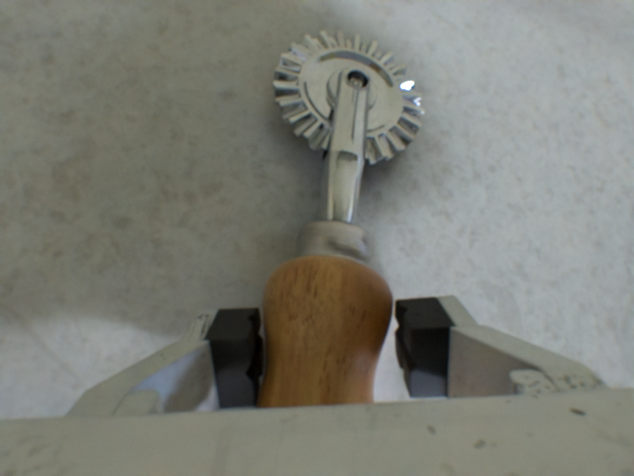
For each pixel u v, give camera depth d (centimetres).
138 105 11.7
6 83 11.0
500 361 7.1
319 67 12.6
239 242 11.4
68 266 10.3
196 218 11.3
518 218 13.9
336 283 8.4
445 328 8.1
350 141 11.0
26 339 9.7
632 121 16.5
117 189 11.0
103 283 10.4
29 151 10.7
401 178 13.2
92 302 10.2
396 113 12.5
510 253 13.5
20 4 11.6
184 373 7.6
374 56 13.3
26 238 10.2
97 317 10.1
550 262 13.8
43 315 9.9
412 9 15.1
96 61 11.7
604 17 17.7
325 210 10.5
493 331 7.8
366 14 14.5
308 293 8.4
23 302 9.8
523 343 7.2
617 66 17.1
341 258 9.1
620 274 14.4
